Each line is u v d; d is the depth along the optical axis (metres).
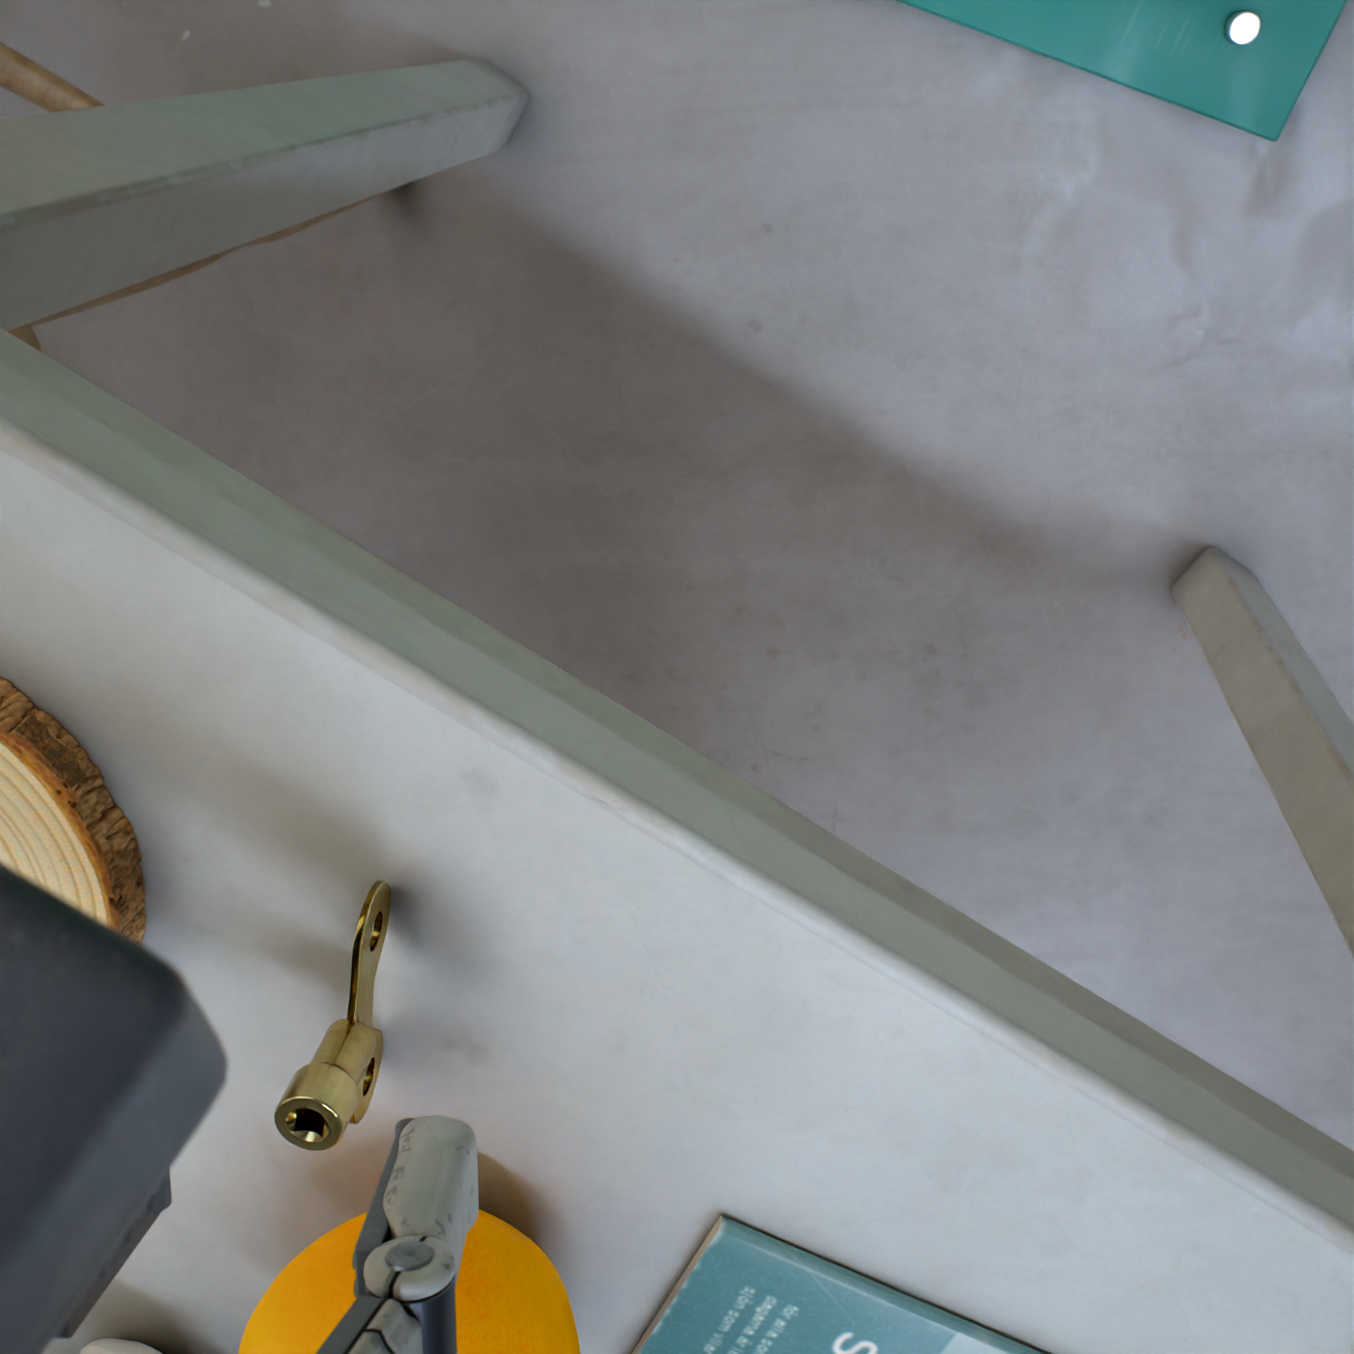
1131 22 0.833
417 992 0.287
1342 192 0.869
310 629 0.255
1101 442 0.955
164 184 0.446
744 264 0.936
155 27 0.922
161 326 1.010
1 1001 0.073
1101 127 0.872
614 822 0.263
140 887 0.283
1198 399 0.935
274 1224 0.322
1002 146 0.884
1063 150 0.880
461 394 1.001
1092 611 1.008
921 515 0.994
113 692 0.266
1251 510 0.962
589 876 0.269
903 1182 0.292
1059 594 1.006
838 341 0.950
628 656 1.073
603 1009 0.283
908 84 0.876
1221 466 0.951
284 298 0.988
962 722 1.059
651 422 0.992
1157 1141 0.278
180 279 0.993
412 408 1.011
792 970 0.272
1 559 0.256
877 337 0.945
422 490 1.037
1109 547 0.986
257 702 0.262
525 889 0.272
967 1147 0.285
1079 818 1.081
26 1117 0.071
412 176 0.737
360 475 1.039
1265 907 1.093
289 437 1.033
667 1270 0.312
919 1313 0.302
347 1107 0.250
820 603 1.033
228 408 1.030
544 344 0.978
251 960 0.289
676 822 0.265
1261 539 0.969
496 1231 0.287
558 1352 0.276
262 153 0.517
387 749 0.263
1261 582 0.982
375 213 0.954
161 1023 0.075
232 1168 0.316
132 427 0.339
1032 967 0.374
